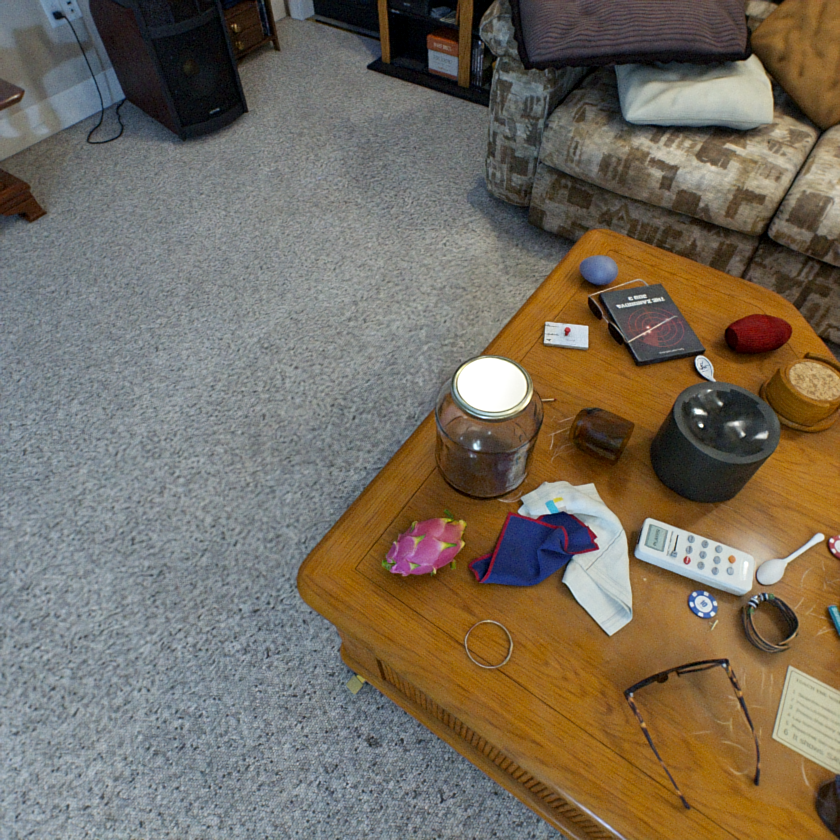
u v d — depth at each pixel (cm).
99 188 230.1
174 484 151.4
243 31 276.5
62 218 219.1
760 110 156.5
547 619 83.1
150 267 201.7
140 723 118.9
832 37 153.8
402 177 230.5
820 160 153.9
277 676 123.6
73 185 231.7
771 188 153.2
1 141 240.3
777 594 84.6
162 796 111.5
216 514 146.1
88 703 121.3
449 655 80.5
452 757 114.3
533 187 195.5
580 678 78.5
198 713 119.8
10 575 137.8
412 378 170.5
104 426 162.6
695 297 120.6
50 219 218.9
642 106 158.8
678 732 74.5
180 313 188.2
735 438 86.8
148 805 110.7
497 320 183.6
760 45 161.8
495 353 112.7
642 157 163.1
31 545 142.2
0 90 196.4
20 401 168.4
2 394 170.0
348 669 124.2
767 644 78.3
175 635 129.0
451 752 114.8
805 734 74.1
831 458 97.6
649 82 158.6
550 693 77.5
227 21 267.6
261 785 112.2
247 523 144.5
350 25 314.8
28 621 131.4
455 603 84.7
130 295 193.6
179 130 241.0
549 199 194.0
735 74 159.3
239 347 179.0
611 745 73.8
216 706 120.5
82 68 253.9
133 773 113.8
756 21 175.0
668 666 79.2
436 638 81.9
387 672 110.3
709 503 93.2
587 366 110.3
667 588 85.4
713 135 162.9
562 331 114.6
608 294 119.6
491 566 85.8
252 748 115.9
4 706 121.3
